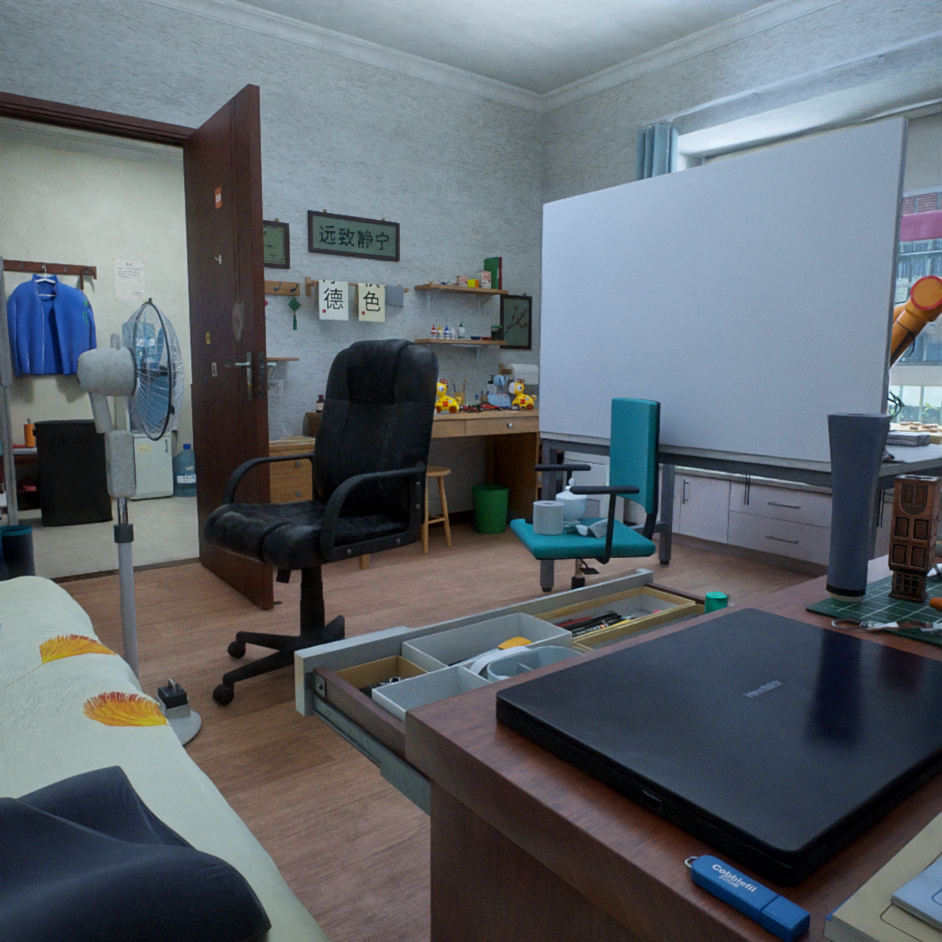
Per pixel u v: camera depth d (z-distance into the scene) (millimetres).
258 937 598
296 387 4016
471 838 524
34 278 5194
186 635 2777
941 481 794
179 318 5873
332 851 1545
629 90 4273
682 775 423
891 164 2036
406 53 4107
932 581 876
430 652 895
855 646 623
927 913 304
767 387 2387
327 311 3976
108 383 1836
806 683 549
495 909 508
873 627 712
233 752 1939
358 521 2263
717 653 606
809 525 3613
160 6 3396
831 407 2224
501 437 4808
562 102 4674
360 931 1325
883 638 697
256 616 2995
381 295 4169
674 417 2688
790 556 3704
